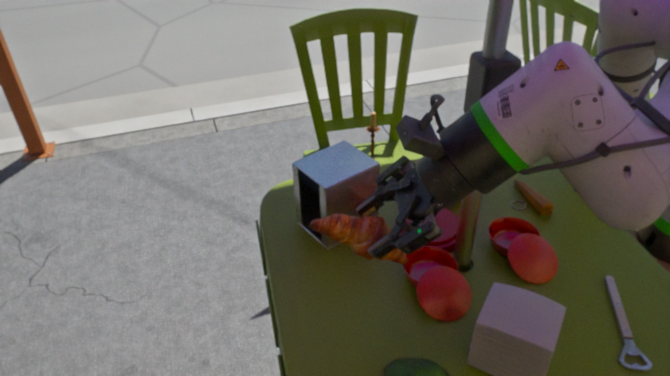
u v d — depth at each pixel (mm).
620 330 878
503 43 749
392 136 1851
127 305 1880
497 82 769
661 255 1251
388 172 791
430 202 714
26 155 2639
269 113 2932
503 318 775
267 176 2470
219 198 2348
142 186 2429
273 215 1131
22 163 2596
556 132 631
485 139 656
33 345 1755
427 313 903
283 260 1027
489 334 778
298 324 907
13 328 1811
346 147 1063
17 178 2498
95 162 2590
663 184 611
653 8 908
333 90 1758
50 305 1888
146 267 2025
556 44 641
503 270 993
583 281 968
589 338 871
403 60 1750
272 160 2572
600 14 975
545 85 622
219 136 2754
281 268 1009
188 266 2025
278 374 1651
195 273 1995
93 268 2027
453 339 875
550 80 620
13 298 1917
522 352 766
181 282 1961
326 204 979
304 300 946
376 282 976
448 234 1032
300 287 970
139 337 1772
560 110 619
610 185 621
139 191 2400
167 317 1835
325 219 779
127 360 1702
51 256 2083
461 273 991
